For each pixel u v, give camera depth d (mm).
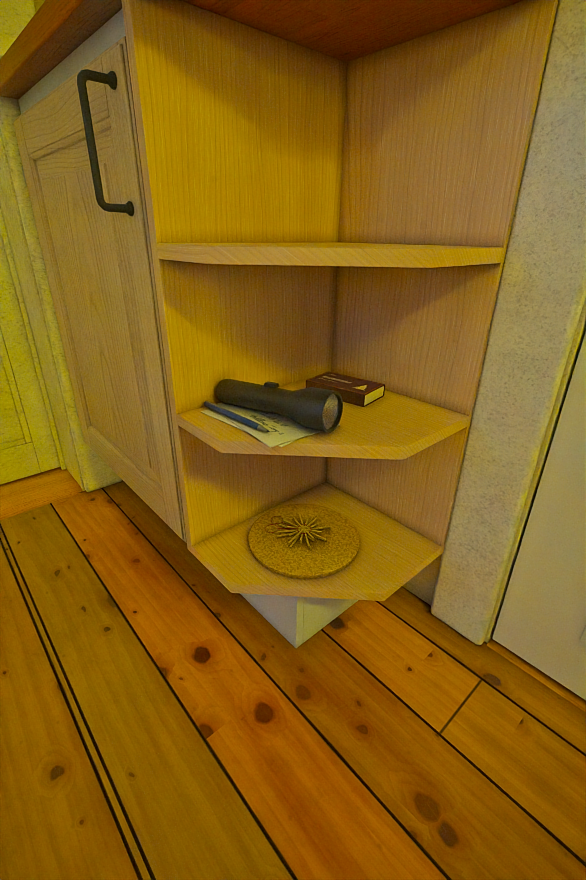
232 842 498
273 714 631
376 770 567
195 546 714
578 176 456
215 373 633
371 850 493
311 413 530
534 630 673
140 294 589
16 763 569
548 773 566
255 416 599
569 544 595
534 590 654
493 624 726
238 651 725
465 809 529
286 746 592
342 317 745
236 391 606
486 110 495
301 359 741
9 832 504
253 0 449
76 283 784
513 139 483
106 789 544
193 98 489
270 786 549
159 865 479
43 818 516
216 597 832
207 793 541
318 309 729
